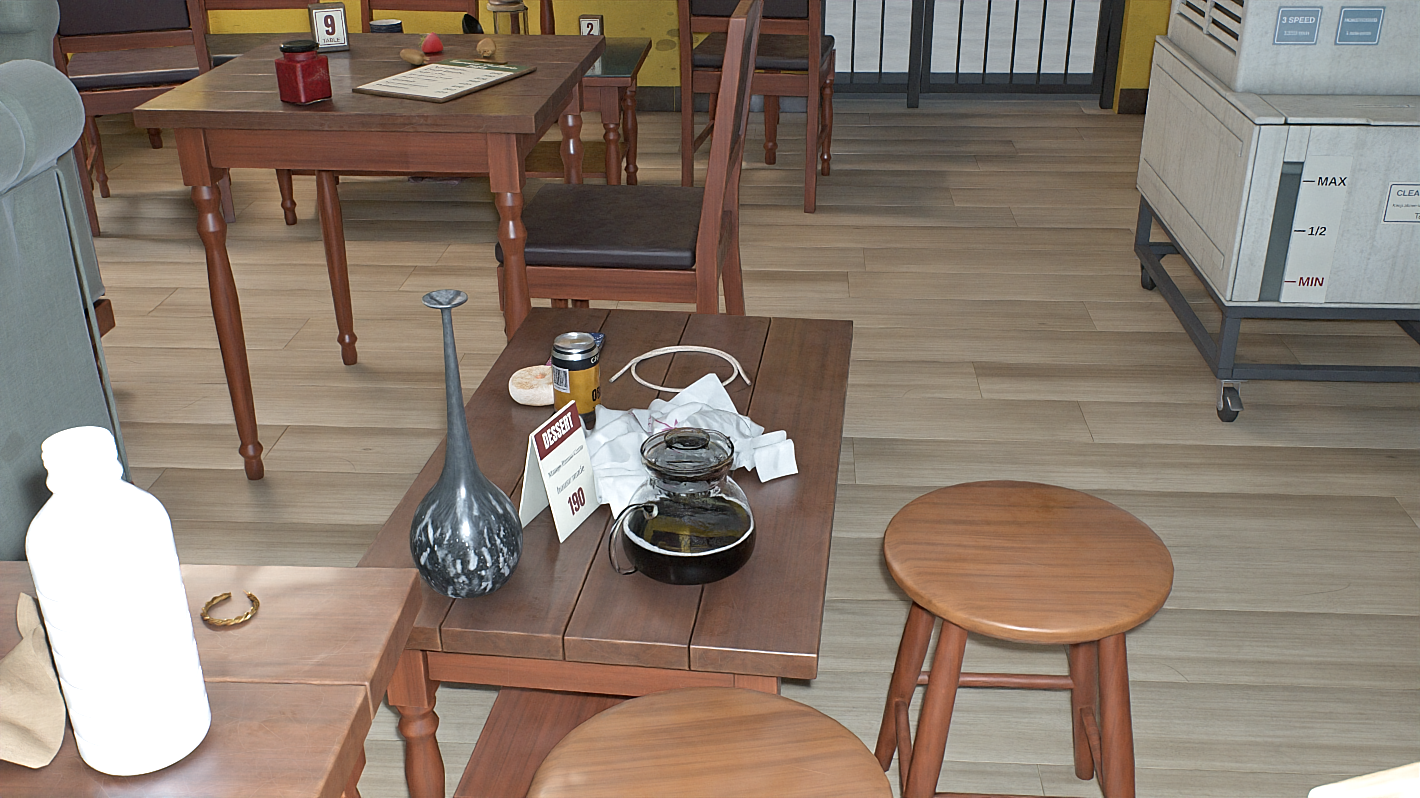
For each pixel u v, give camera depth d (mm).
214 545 2466
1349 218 2649
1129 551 1557
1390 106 2639
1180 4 3219
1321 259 2688
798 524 1637
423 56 2611
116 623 753
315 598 969
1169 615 2236
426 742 1600
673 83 5335
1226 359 2806
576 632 1441
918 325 3368
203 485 2669
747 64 2683
